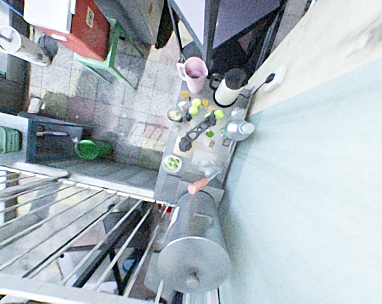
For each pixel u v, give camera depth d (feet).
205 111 2.414
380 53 0.633
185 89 2.352
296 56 1.345
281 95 1.418
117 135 4.900
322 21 1.107
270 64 1.980
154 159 5.051
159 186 2.663
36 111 4.763
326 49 0.976
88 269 2.648
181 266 1.020
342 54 0.833
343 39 0.857
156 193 2.688
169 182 2.569
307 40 1.238
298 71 1.240
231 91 1.745
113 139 4.926
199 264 1.016
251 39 4.355
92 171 3.758
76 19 2.372
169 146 2.525
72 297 1.226
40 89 4.636
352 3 0.867
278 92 1.500
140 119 4.800
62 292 1.244
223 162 2.575
